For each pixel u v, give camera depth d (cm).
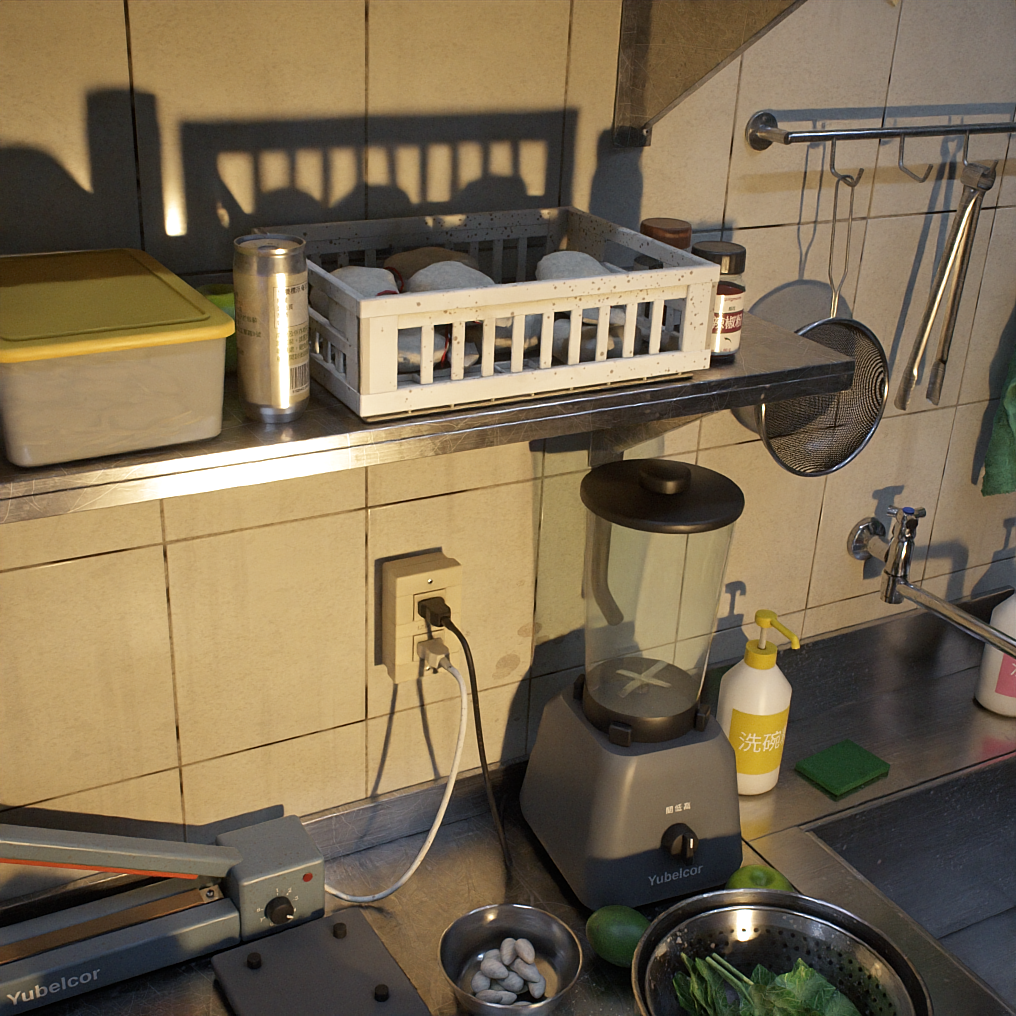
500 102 123.5
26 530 117.7
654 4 123.8
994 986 174.1
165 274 103.4
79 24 103.7
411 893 143.7
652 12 124.3
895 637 181.4
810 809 160.6
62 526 119.2
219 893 135.3
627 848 138.4
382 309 97.0
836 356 122.5
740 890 131.8
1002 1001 133.5
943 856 173.8
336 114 116.4
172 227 113.4
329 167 118.0
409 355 108.2
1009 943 181.5
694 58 120.0
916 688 187.0
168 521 124.1
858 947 128.1
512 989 130.2
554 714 146.5
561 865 145.1
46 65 103.7
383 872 146.6
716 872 144.1
